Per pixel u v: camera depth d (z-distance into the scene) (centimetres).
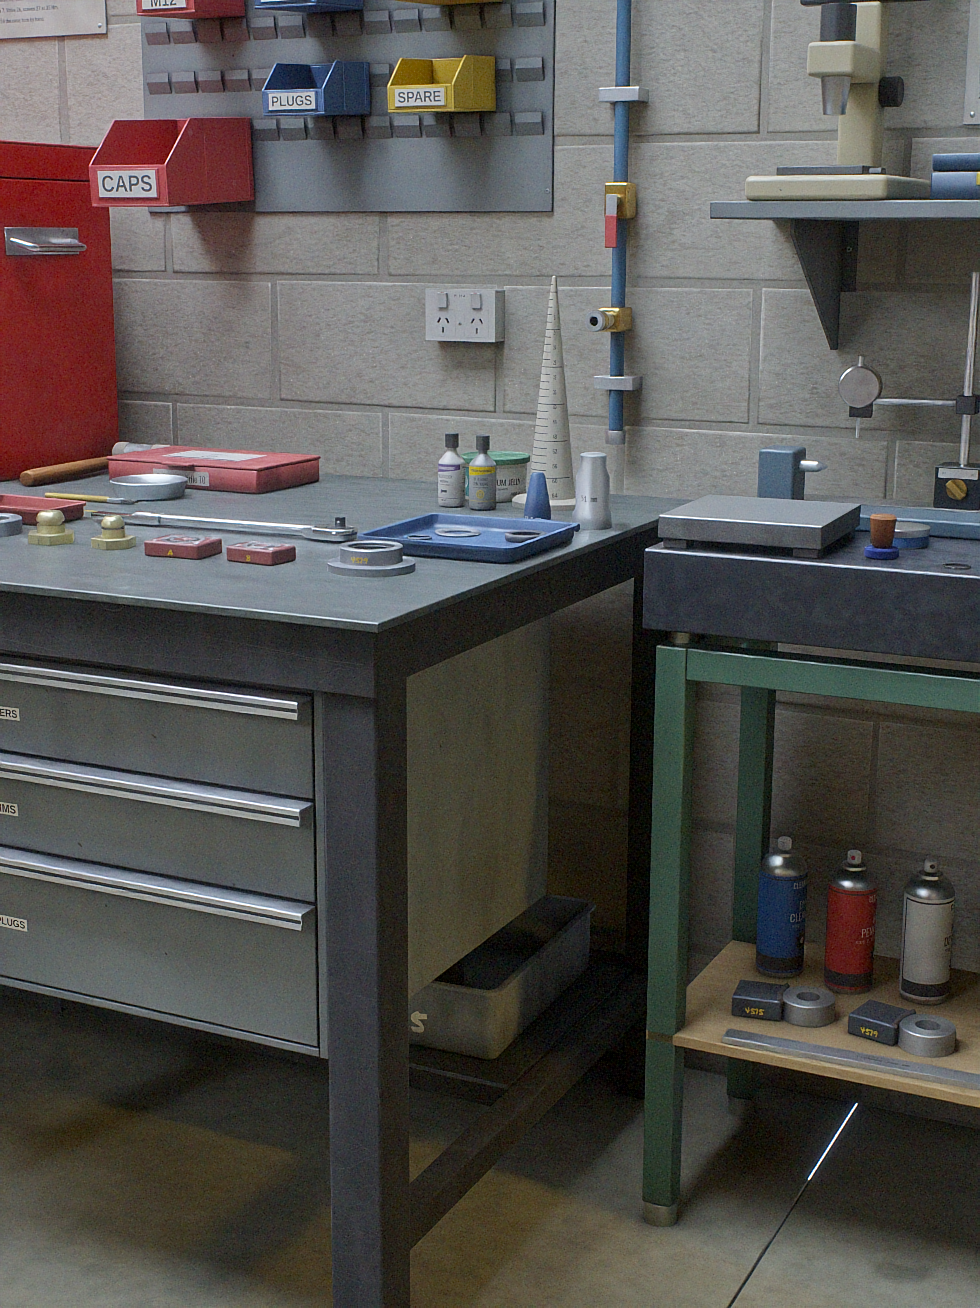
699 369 261.6
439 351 279.2
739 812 259.7
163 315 300.3
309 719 188.2
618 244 259.5
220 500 258.0
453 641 198.0
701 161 255.4
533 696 234.8
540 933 274.3
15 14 300.4
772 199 226.2
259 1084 279.3
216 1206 244.3
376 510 249.3
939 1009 240.8
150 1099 274.3
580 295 267.3
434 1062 240.4
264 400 295.1
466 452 262.4
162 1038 295.1
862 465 253.9
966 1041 231.3
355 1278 197.4
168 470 270.2
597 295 266.1
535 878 241.5
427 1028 243.4
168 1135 263.4
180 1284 226.1
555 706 282.8
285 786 191.2
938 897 238.6
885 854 264.1
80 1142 261.3
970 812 257.1
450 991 240.7
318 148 280.7
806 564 211.6
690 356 261.8
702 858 277.0
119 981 206.9
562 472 251.1
